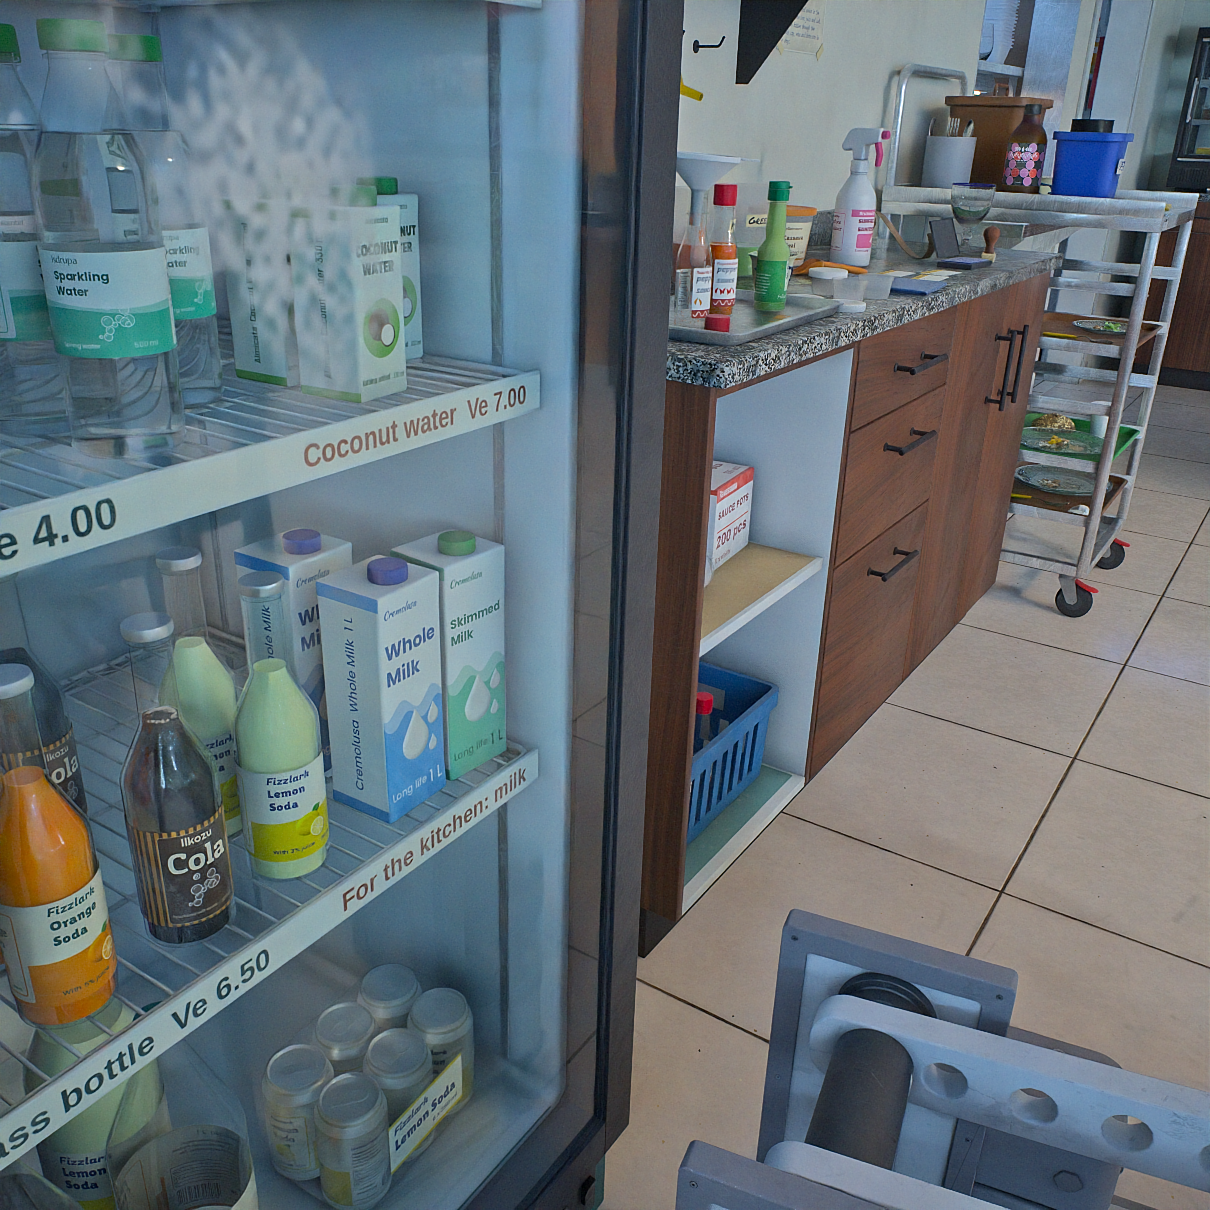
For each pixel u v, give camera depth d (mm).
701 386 1301
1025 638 2767
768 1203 671
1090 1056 993
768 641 1887
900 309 1699
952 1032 832
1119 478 3116
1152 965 1692
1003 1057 809
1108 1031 1565
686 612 1416
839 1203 668
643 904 1627
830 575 1791
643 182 785
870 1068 804
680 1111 1421
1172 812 2075
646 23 745
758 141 2248
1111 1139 797
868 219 2121
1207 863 1932
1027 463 3240
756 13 2053
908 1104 920
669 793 1530
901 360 1819
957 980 855
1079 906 1816
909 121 2893
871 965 882
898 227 3011
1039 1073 796
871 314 1621
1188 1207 1311
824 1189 677
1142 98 5240
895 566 1957
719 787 1886
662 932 1711
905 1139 935
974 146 2725
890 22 2644
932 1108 844
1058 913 1799
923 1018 846
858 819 2028
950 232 2241
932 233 2176
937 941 1730
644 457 880
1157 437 4629
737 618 1554
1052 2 4001
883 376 1766
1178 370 5530
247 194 524
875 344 1702
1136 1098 773
